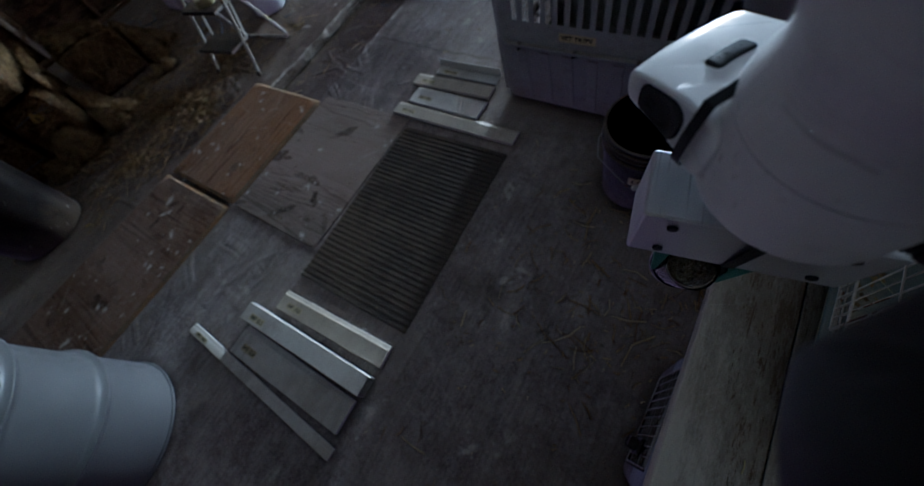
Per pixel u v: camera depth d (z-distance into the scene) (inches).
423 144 76.41
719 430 19.20
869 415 2.15
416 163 74.17
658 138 57.61
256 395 59.13
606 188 59.69
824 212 4.84
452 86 81.76
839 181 4.43
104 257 82.39
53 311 78.12
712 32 7.19
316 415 54.66
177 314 70.60
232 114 97.07
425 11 99.55
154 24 137.50
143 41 120.13
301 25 111.60
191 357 65.33
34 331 76.66
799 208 5.06
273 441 55.07
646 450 36.83
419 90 83.72
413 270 62.87
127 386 56.52
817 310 20.70
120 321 72.48
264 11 118.19
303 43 106.44
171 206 85.27
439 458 48.96
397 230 67.55
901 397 2.03
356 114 85.76
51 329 75.80
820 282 8.61
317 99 96.55
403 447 50.59
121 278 78.03
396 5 109.19
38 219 84.19
